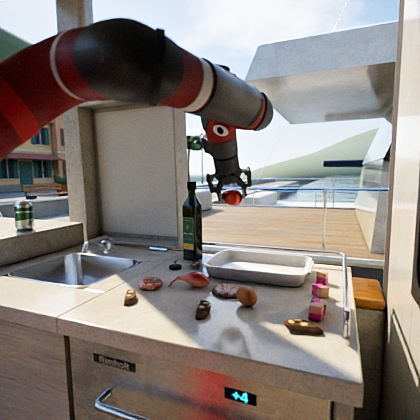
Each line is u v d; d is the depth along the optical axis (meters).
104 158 1.444
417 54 0.729
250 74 3.192
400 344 0.792
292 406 0.535
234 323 0.667
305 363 0.524
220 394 0.587
